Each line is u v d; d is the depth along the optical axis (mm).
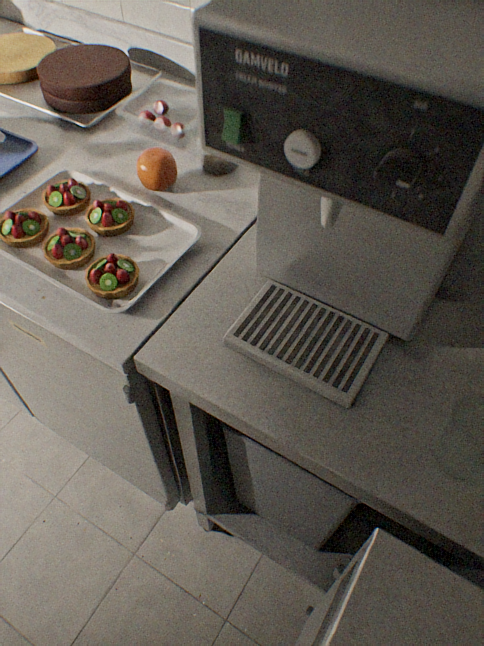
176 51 1151
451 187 386
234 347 714
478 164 363
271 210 679
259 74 408
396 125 375
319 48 369
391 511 602
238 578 1357
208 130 479
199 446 953
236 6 407
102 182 924
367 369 679
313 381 668
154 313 762
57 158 998
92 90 1052
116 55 1124
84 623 1291
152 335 746
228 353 718
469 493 599
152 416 892
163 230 869
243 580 1354
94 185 933
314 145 419
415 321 678
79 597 1326
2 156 995
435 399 676
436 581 541
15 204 888
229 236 865
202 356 715
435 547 1220
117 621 1294
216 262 832
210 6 406
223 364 707
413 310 664
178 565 1375
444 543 585
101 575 1359
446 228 413
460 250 849
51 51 1201
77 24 1256
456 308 772
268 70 401
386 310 692
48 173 968
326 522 999
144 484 1214
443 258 583
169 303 774
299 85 395
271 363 689
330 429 648
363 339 708
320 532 1073
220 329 744
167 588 1341
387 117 375
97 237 857
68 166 982
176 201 920
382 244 616
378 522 1255
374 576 544
